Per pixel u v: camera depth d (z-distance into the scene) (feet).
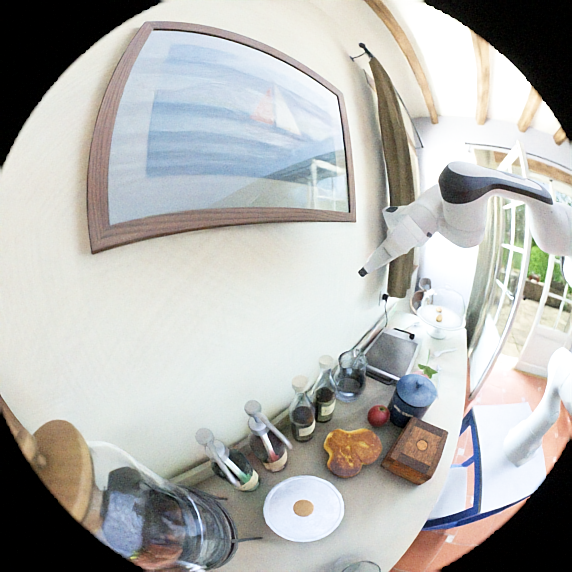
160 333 0.740
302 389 1.097
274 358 1.349
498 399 2.583
